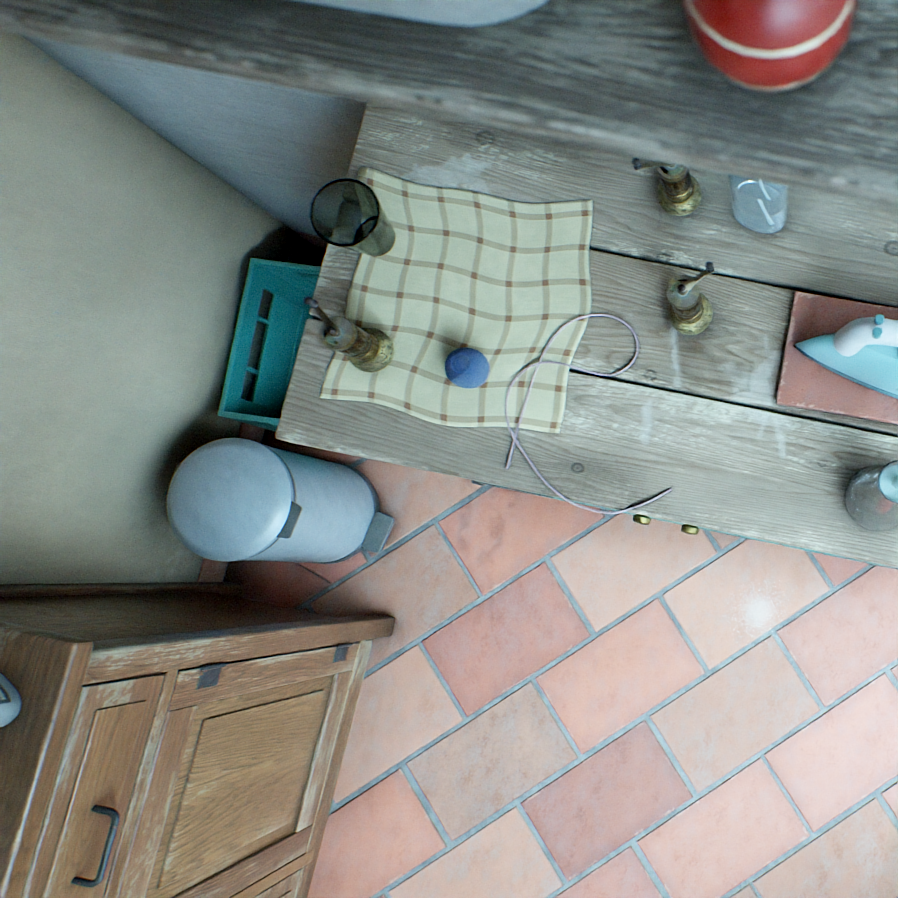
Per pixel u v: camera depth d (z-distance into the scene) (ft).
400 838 6.040
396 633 6.197
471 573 6.247
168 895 4.280
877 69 1.728
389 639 6.192
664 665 6.177
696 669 6.174
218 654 4.252
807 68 1.543
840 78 1.725
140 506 5.305
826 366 3.468
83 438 4.783
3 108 3.970
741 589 6.239
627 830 6.050
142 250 4.923
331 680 5.484
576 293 3.567
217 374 5.747
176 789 4.175
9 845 3.194
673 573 6.251
